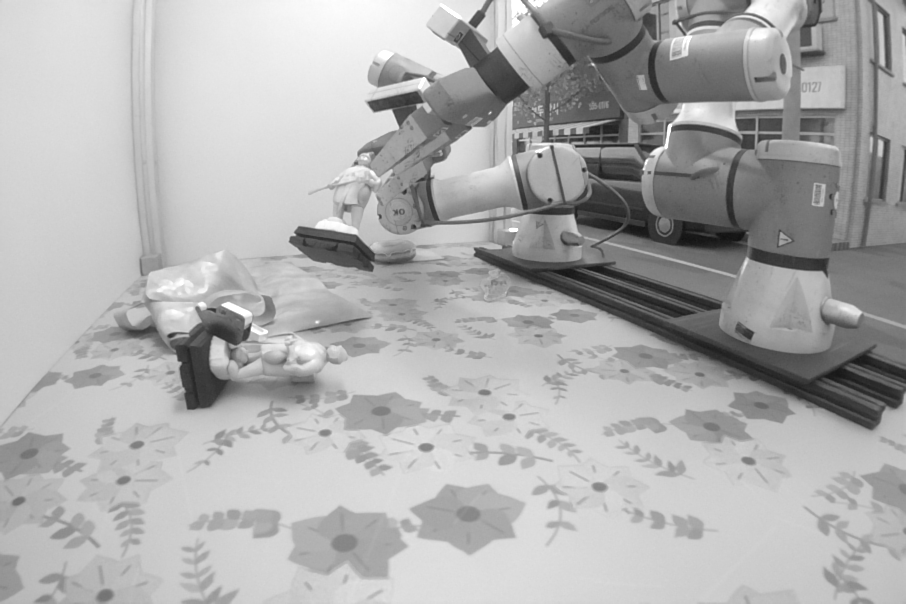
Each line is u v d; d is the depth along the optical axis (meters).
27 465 0.251
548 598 0.189
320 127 0.967
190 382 0.347
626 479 0.274
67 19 0.436
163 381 0.399
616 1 0.346
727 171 0.435
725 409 0.350
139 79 0.772
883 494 0.219
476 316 0.598
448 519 0.245
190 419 0.338
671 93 0.381
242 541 0.220
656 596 0.183
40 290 0.400
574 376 0.424
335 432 0.332
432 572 0.207
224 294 0.509
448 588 0.197
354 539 0.228
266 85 0.901
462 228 1.150
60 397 0.350
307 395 0.387
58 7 0.404
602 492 0.263
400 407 0.371
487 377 0.426
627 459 0.295
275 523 0.236
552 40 0.374
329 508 0.252
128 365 0.428
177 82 0.830
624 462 0.292
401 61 0.666
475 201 0.711
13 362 0.329
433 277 0.803
